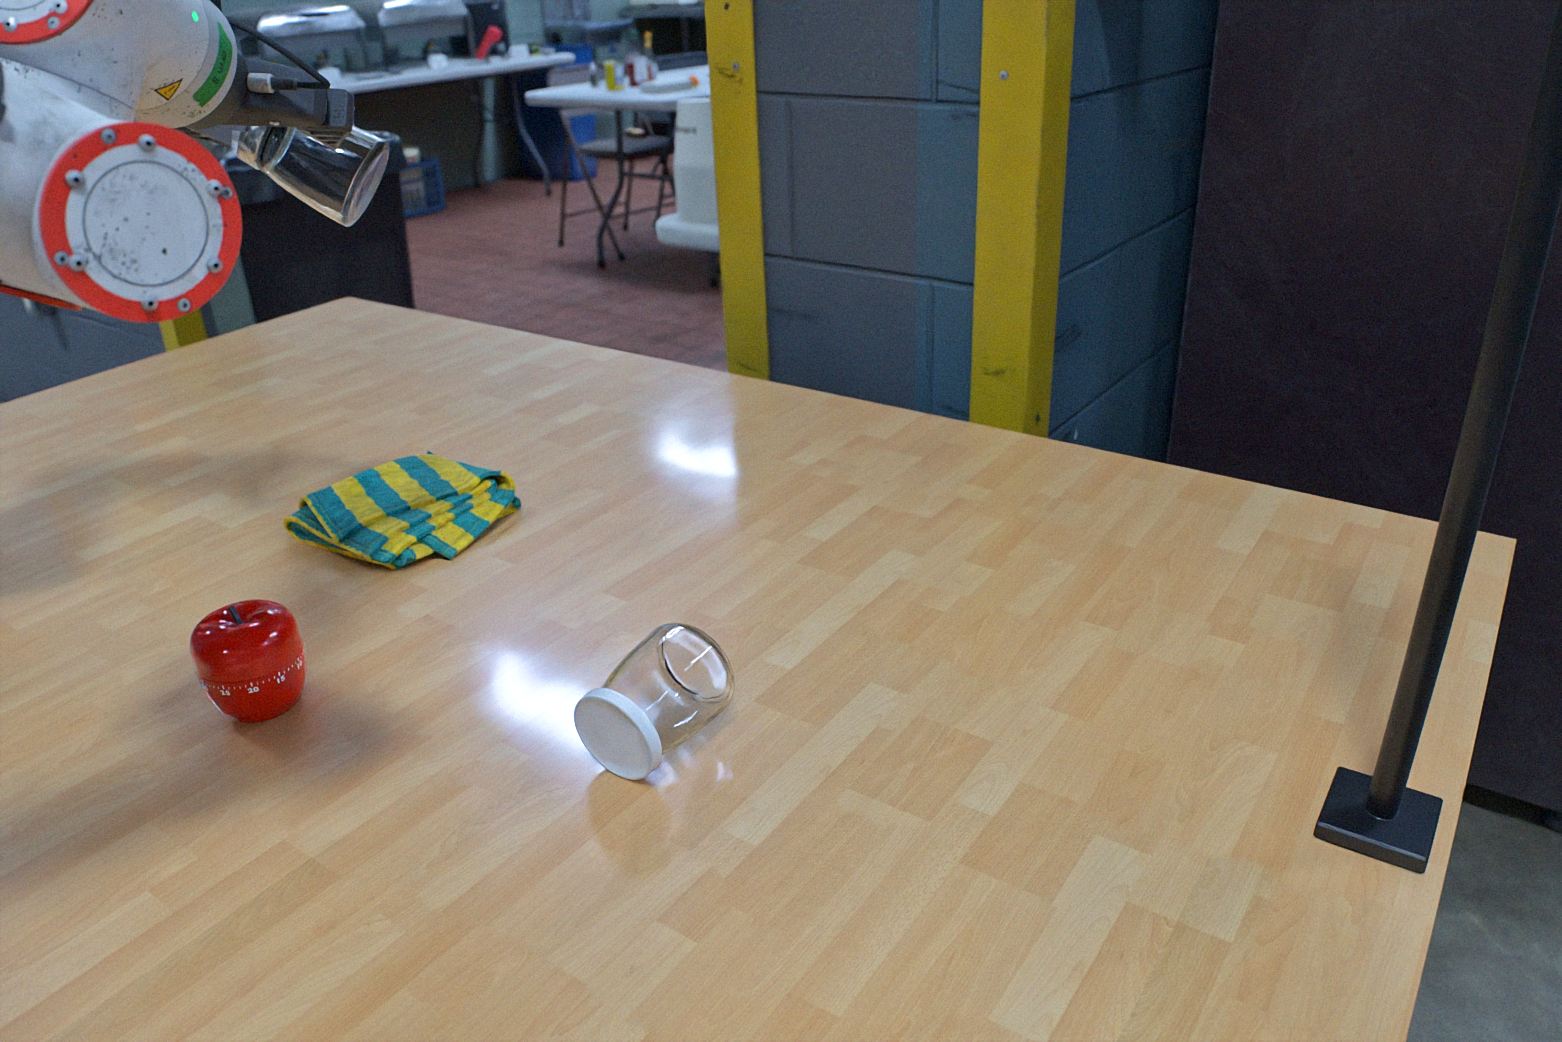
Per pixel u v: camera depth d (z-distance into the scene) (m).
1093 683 0.768
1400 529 0.953
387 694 0.781
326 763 0.714
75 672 0.815
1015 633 0.827
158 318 0.449
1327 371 1.514
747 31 1.347
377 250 3.082
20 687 0.799
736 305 1.531
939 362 1.381
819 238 1.412
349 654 0.828
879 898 0.600
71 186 0.409
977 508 1.013
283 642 0.737
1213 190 1.508
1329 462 1.561
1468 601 0.845
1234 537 0.949
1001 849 0.630
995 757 0.702
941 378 1.388
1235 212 1.503
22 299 3.095
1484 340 0.501
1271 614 0.839
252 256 2.785
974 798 0.668
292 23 5.031
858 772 0.693
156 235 0.439
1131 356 1.611
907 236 1.336
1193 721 0.727
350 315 1.649
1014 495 1.034
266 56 5.477
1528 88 1.248
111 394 1.375
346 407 1.299
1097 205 1.371
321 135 0.716
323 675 0.804
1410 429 1.478
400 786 0.693
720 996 0.545
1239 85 1.435
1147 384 1.703
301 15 5.002
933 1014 0.532
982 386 1.353
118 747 0.733
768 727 0.736
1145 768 0.687
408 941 0.581
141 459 1.181
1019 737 0.719
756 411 1.242
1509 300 0.485
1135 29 1.337
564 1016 0.537
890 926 0.582
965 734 0.723
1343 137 1.387
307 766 0.712
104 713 0.768
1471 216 1.336
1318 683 0.759
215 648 0.717
